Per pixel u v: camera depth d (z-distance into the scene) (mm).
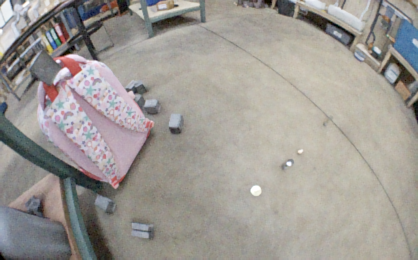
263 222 400
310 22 1701
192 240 374
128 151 487
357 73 919
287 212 411
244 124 627
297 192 448
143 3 915
